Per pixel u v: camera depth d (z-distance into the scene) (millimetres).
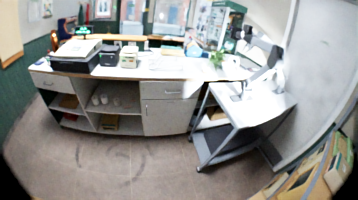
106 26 3156
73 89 653
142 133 1105
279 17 991
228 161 961
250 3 1426
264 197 390
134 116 1300
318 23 553
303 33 747
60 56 549
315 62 624
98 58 788
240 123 512
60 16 1513
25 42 661
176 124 1096
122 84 1260
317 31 580
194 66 1072
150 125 1013
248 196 510
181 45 4013
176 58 1110
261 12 1252
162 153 1012
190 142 1197
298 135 657
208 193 617
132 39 1084
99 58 742
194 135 1091
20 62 574
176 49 1317
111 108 901
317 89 578
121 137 1069
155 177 741
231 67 1205
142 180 681
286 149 731
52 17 1259
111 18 3161
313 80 636
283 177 470
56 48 661
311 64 670
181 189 657
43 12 965
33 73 456
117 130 1048
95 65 736
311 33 652
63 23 1491
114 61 787
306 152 456
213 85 834
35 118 628
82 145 774
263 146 1065
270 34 1148
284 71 1000
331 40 434
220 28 1535
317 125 481
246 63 1293
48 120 761
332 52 432
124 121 1189
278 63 444
